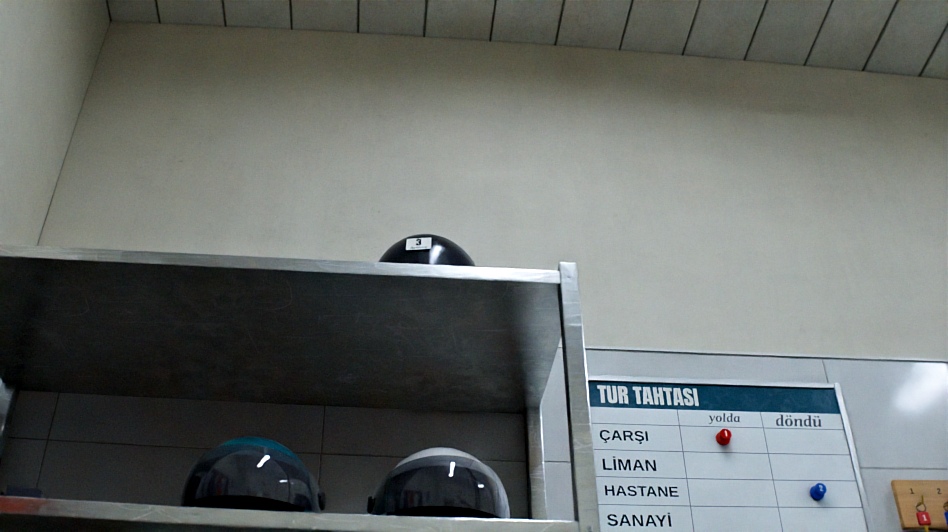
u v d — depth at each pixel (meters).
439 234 2.578
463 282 1.872
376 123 2.797
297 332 2.003
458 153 2.754
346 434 2.217
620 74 3.009
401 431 2.233
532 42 3.053
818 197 2.777
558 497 2.169
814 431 2.305
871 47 3.053
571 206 2.674
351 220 2.581
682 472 2.215
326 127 2.772
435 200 2.646
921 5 2.917
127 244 2.475
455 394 2.198
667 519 2.144
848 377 2.420
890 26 2.985
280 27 2.999
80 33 2.688
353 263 1.862
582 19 2.981
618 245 2.608
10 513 1.515
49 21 2.432
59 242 2.461
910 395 2.403
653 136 2.862
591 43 3.056
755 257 2.625
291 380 2.150
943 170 2.894
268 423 2.216
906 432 2.339
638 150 2.822
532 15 2.970
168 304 1.925
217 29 2.981
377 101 2.850
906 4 2.916
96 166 2.619
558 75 2.981
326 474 2.155
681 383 2.351
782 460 2.252
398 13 2.962
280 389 2.180
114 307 1.933
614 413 2.291
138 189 2.584
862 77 3.115
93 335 2.011
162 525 1.540
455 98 2.884
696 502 2.173
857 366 2.442
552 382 2.343
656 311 2.491
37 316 1.957
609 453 2.229
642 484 2.189
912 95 3.087
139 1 2.910
